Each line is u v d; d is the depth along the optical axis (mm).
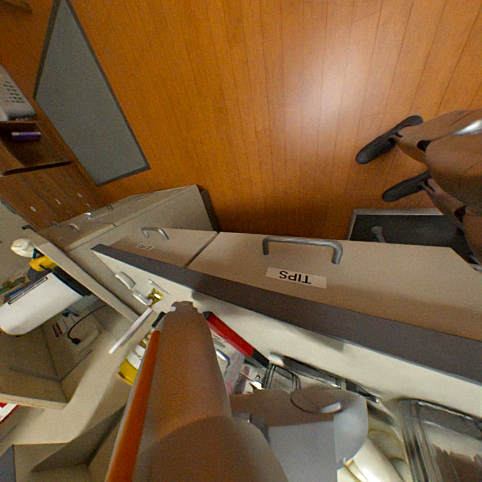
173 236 368
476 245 277
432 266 146
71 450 324
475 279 124
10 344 525
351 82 484
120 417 420
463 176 183
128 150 1195
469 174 176
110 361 576
